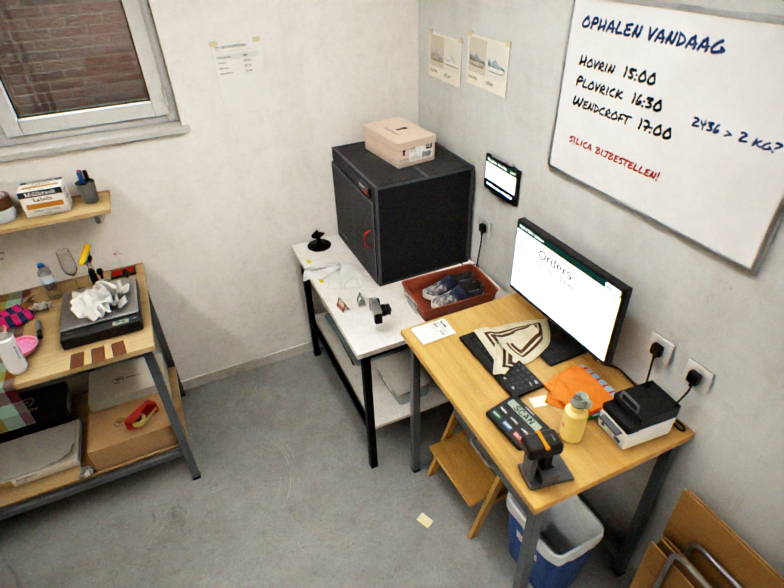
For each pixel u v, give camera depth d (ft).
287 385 10.373
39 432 8.432
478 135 7.798
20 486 7.808
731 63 4.170
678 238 5.097
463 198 8.224
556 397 5.905
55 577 7.491
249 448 9.171
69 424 8.542
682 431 5.523
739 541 5.044
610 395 5.814
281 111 8.366
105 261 8.453
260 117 8.280
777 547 5.019
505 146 7.257
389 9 8.241
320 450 9.082
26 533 8.049
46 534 8.022
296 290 10.265
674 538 5.828
